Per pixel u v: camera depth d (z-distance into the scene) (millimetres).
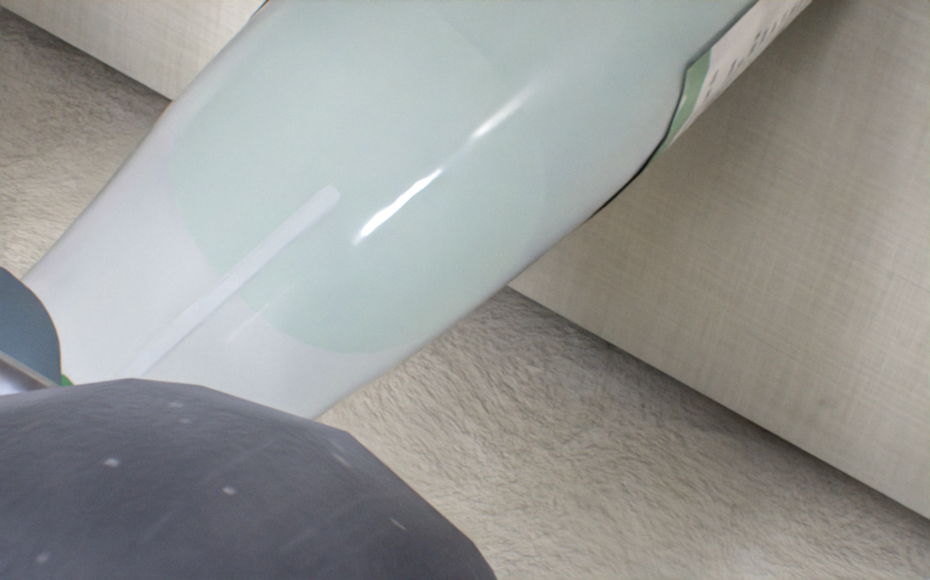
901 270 483
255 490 74
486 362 541
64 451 74
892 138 467
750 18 384
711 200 499
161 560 71
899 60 456
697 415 539
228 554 72
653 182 504
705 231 504
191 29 552
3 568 71
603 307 531
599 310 532
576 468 525
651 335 528
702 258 508
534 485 520
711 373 524
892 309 489
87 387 79
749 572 512
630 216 513
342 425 524
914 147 465
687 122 389
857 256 487
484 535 509
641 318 527
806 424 518
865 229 482
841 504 528
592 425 533
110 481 73
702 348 522
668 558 512
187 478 73
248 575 72
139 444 75
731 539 517
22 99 577
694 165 496
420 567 75
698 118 489
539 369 542
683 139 494
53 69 586
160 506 72
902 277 483
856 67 462
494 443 526
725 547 516
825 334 502
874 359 498
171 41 558
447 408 531
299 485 75
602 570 507
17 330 172
